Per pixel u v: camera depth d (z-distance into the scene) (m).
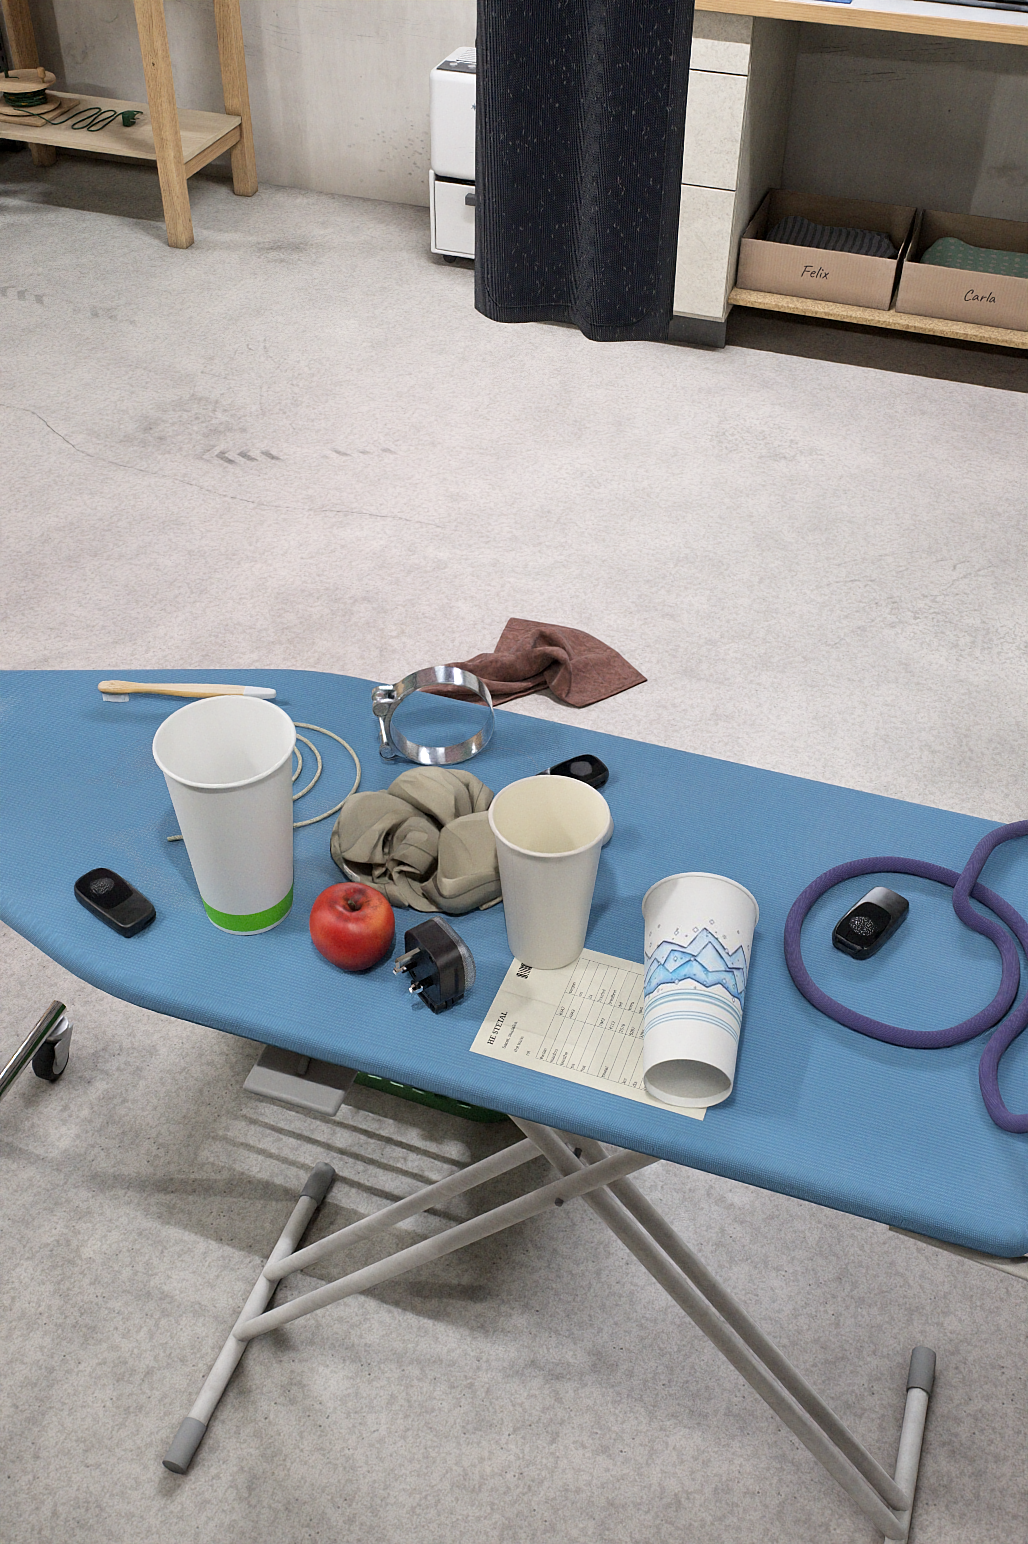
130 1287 1.972
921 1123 1.094
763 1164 1.069
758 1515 1.767
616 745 1.399
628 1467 1.807
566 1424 1.844
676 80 1.575
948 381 3.844
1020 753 2.778
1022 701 2.891
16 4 4.534
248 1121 2.164
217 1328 1.931
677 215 1.665
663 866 1.284
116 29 4.610
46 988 2.342
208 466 3.496
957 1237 1.040
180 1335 1.924
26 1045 2.128
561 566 3.210
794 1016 1.165
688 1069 1.079
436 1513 1.765
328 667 2.945
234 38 4.384
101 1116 2.168
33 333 3.985
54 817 1.320
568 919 1.156
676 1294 1.547
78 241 4.424
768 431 3.645
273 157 4.708
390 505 3.381
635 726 2.823
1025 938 1.212
